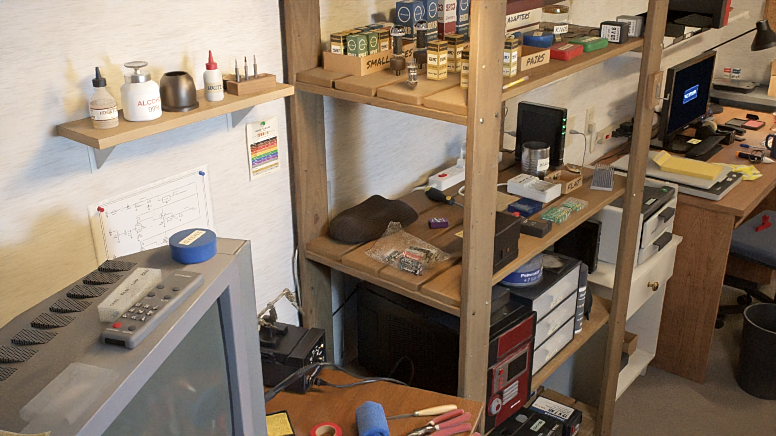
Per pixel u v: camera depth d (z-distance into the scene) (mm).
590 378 2640
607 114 3162
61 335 982
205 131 1578
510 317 1811
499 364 1767
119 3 1360
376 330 1965
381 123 2021
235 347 1201
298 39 1661
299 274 1917
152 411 976
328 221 1890
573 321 2169
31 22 1249
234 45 1581
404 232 1892
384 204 1932
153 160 1497
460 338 1610
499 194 2105
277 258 1840
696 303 2896
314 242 1845
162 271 1134
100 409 839
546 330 2076
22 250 1334
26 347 970
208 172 1610
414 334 1865
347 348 2154
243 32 1591
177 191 1560
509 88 1537
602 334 2553
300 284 1929
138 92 1313
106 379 887
